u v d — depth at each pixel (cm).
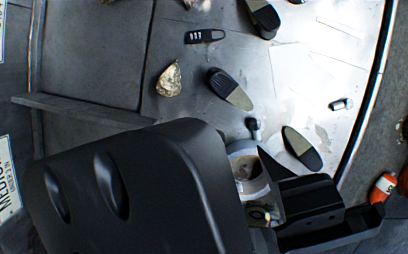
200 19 33.0
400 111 125.0
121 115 35.6
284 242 9.8
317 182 9.2
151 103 37.1
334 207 8.3
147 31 35.1
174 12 32.7
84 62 36.8
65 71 37.4
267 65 34.7
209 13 32.6
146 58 36.5
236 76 35.4
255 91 36.0
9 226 33.5
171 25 33.3
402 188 134.2
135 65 36.9
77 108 33.9
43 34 35.2
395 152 134.0
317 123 37.2
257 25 32.1
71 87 38.3
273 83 35.5
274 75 34.9
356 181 141.4
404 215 152.1
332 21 31.7
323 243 8.6
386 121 127.5
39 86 37.8
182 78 35.8
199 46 34.2
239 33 33.4
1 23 26.0
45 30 35.0
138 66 36.9
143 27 34.9
